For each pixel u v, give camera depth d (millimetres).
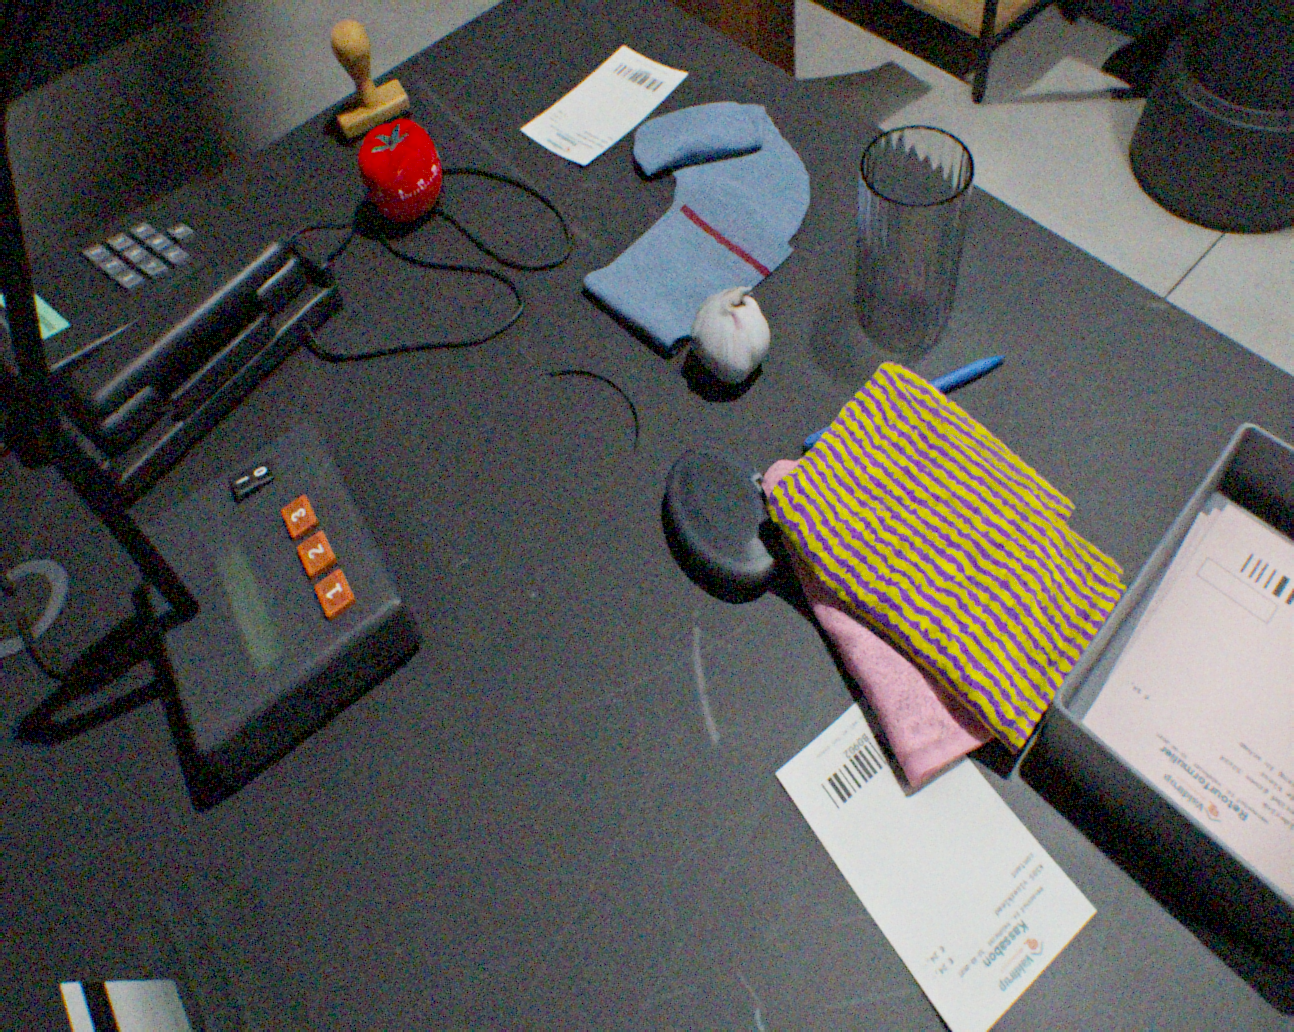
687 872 424
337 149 778
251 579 491
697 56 789
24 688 521
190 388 588
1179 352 554
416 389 612
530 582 519
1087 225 1990
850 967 394
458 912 426
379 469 578
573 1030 393
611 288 627
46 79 2881
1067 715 400
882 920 402
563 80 794
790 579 501
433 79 820
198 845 458
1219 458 461
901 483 486
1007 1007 378
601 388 593
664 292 628
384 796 461
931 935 397
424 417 598
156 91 2777
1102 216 1999
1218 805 403
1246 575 460
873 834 423
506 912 423
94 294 632
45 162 2633
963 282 606
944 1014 378
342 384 623
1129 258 1922
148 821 468
